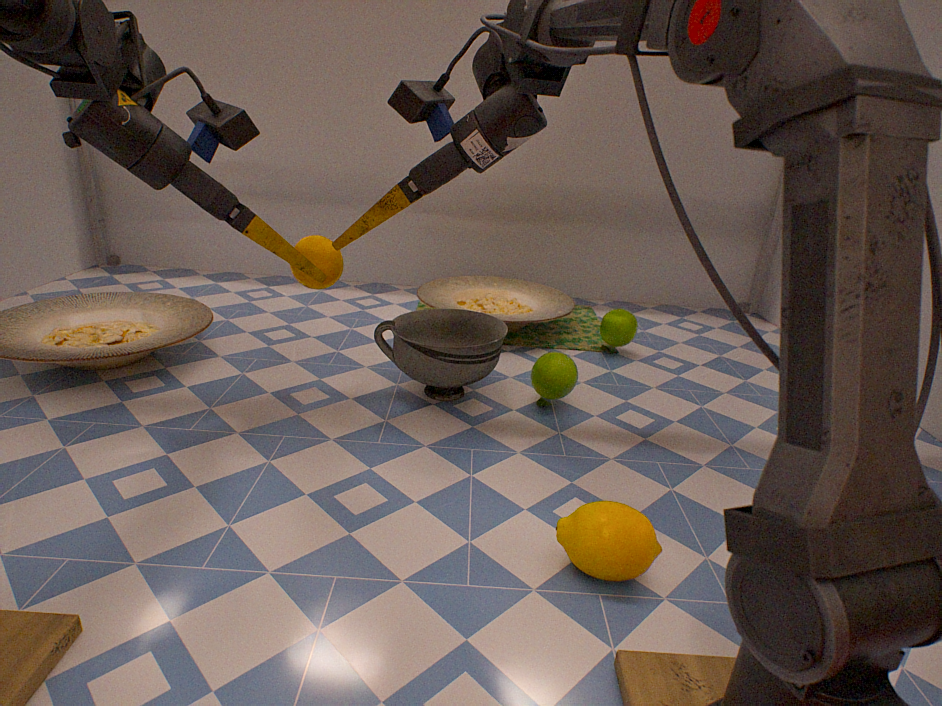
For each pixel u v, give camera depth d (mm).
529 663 401
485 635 420
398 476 597
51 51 451
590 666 403
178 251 1243
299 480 578
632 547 450
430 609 439
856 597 255
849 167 244
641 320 1154
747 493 615
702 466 659
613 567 452
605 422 740
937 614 268
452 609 440
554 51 422
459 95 1123
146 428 647
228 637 403
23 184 1020
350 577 463
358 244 1233
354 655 397
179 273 1222
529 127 575
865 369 251
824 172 252
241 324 970
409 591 454
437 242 1229
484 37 1086
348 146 1160
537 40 489
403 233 1223
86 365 747
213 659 386
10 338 731
